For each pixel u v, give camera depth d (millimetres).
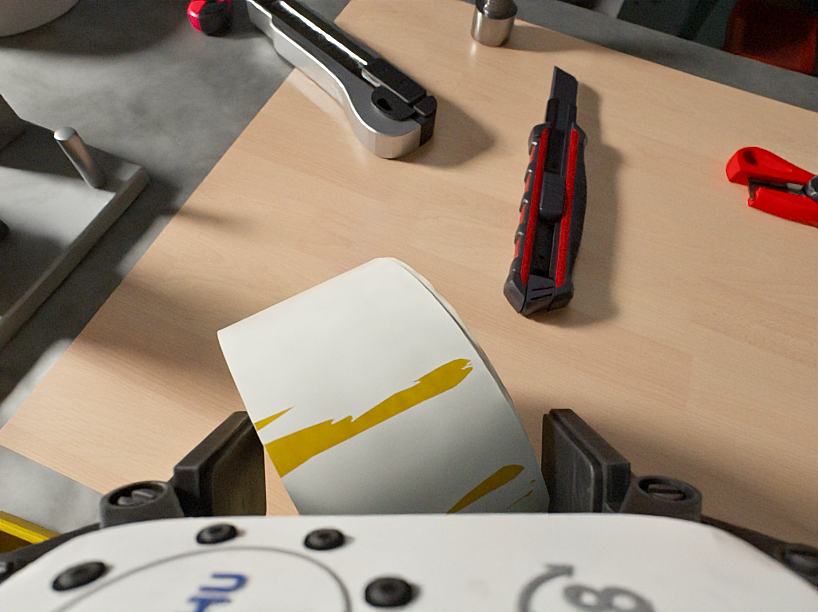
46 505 203
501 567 55
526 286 251
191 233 267
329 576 53
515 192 298
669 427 237
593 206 297
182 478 98
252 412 115
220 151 298
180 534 65
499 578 53
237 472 115
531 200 278
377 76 304
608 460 100
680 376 250
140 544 63
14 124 271
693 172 317
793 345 263
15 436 213
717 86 359
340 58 314
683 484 95
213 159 295
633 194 304
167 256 259
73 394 223
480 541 62
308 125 310
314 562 56
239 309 248
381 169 298
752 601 51
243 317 247
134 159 290
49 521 201
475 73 346
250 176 288
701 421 240
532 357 249
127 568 57
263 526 67
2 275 236
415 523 68
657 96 349
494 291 265
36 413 218
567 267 259
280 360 124
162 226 270
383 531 65
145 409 222
